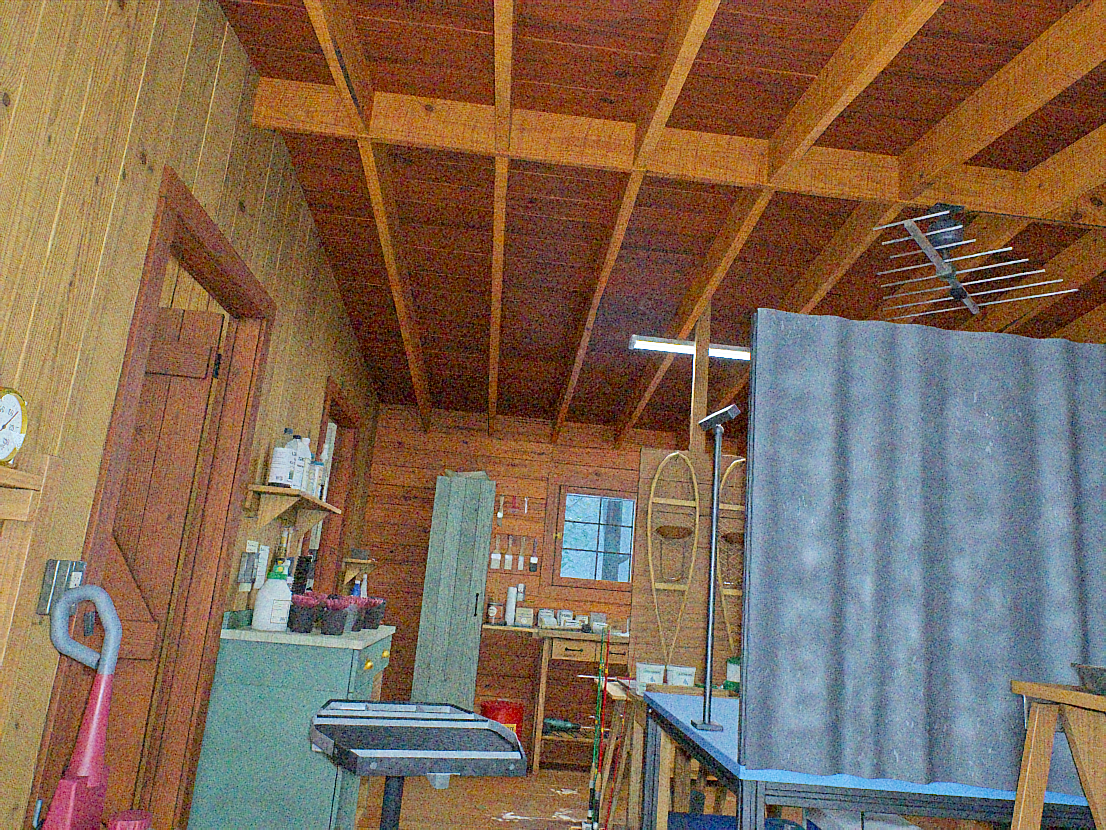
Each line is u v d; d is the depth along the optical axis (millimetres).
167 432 2712
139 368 1921
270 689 2728
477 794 4300
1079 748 1271
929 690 1402
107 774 1534
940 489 1497
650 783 2254
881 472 1488
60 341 1607
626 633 5212
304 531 3544
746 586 1449
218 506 2702
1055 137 2507
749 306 3865
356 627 3178
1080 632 1433
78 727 2490
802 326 1548
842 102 2115
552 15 2123
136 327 1891
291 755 2689
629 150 2650
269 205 2820
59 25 1499
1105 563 1476
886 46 1854
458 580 5072
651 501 3439
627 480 5706
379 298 4089
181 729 2543
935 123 2489
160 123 1940
